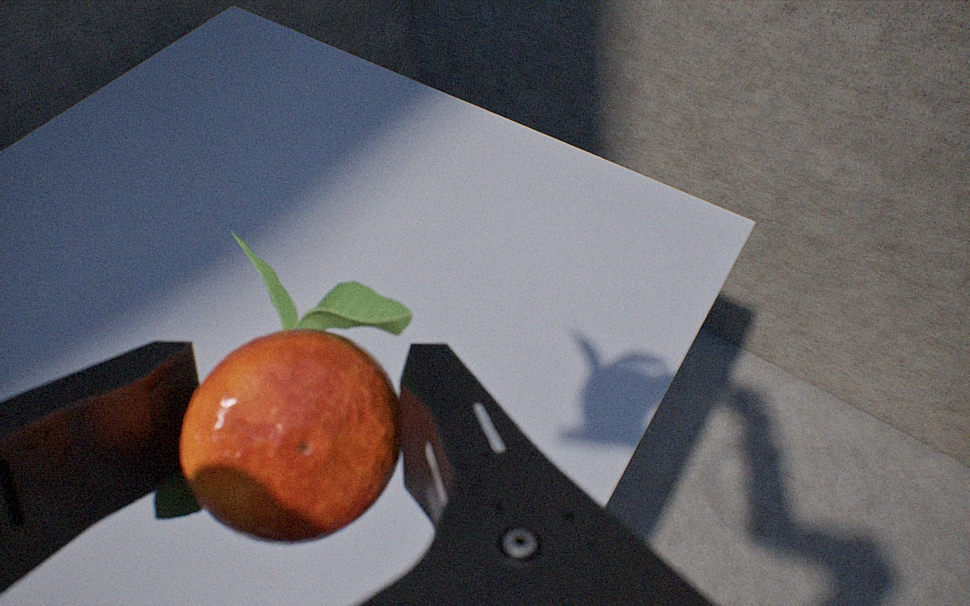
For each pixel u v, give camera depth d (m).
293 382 0.102
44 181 0.560
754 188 0.922
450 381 0.103
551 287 0.466
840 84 0.723
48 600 0.350
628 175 0.533
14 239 0.518
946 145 0.700
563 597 0.056
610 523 0.066
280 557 0.359
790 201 0.898
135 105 0.621
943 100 0.666
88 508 0.097
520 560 0.060
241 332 0.453
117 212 0.532
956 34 0.613
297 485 0.101
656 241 0.488
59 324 0.464
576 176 0.535
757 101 0.808
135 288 0.482
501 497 0.071
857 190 0.816
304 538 0.106
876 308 0.951
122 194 0.545
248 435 0.098
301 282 0.479
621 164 1.066
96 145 0.587
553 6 0.899
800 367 1.186
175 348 0.116
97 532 0.372
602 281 0.467
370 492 0.110
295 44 0.675
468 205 0.520
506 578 0.058
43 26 0.621
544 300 0.459
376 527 0.367
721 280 0.463
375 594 0.056
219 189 0.544
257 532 0.102
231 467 0.098
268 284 0.153
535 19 0.939
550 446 0.392
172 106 0.618
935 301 0.872
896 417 1.120
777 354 1.200
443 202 0.523
